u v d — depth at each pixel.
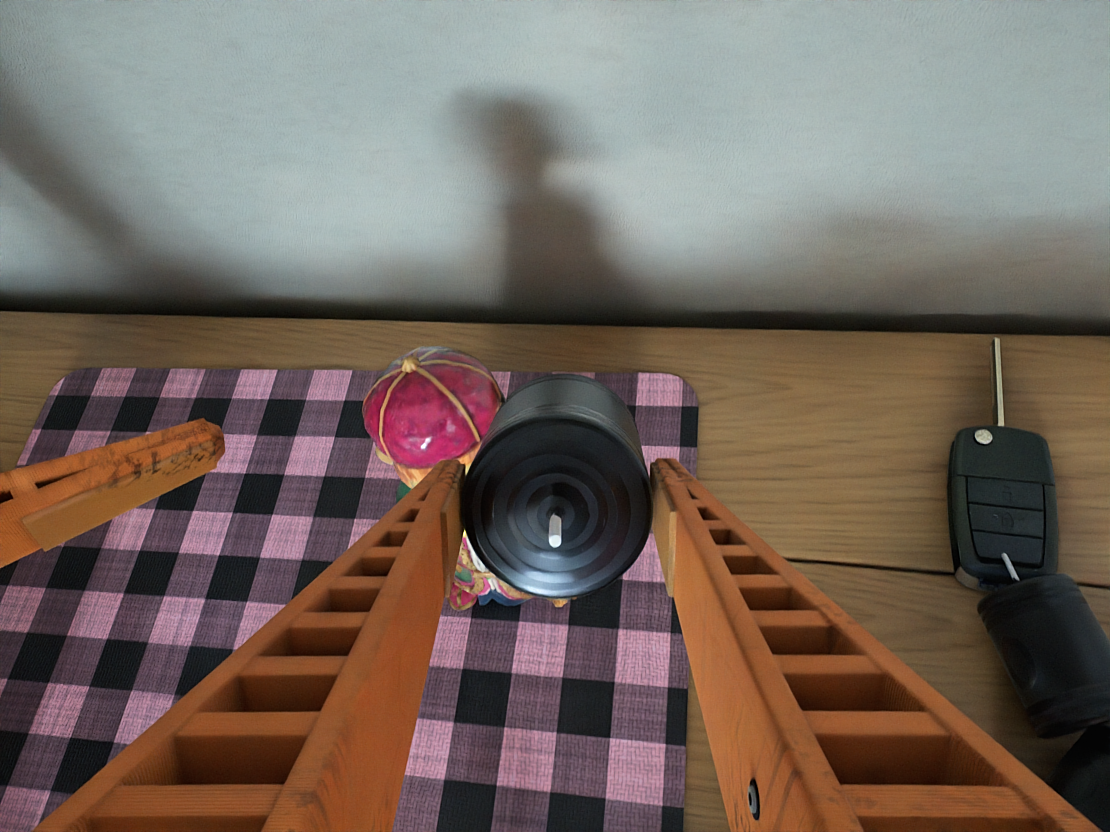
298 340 0.474
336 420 0.441
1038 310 0.405
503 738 0.348
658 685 0.347
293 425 0.444
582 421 0.149
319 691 0.086
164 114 0.379
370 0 0.311
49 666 0.401
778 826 0.074
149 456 0.138
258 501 0.425
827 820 0.063
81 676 0.396
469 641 0.370
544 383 0.185
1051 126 0.315
